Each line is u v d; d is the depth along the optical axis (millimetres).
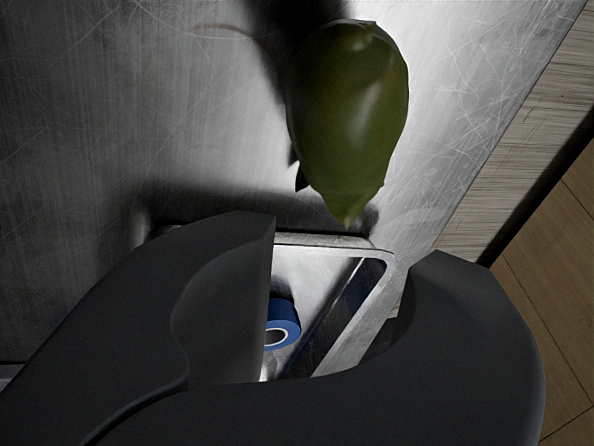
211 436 67
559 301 1759
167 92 286
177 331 93
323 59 222
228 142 321
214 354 122
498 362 86
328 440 68
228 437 67
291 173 352
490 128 358
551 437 1800
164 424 68
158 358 78
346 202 326
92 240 362
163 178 332
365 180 285
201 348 113
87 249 368
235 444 66
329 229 407
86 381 73
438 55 303
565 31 309
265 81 293
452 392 78
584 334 1662
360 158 257
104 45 258
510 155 1746
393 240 435
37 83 266
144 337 82
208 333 115
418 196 398
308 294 471
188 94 289
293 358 562
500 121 355
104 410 69
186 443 66
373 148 252
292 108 248
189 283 97
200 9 254
